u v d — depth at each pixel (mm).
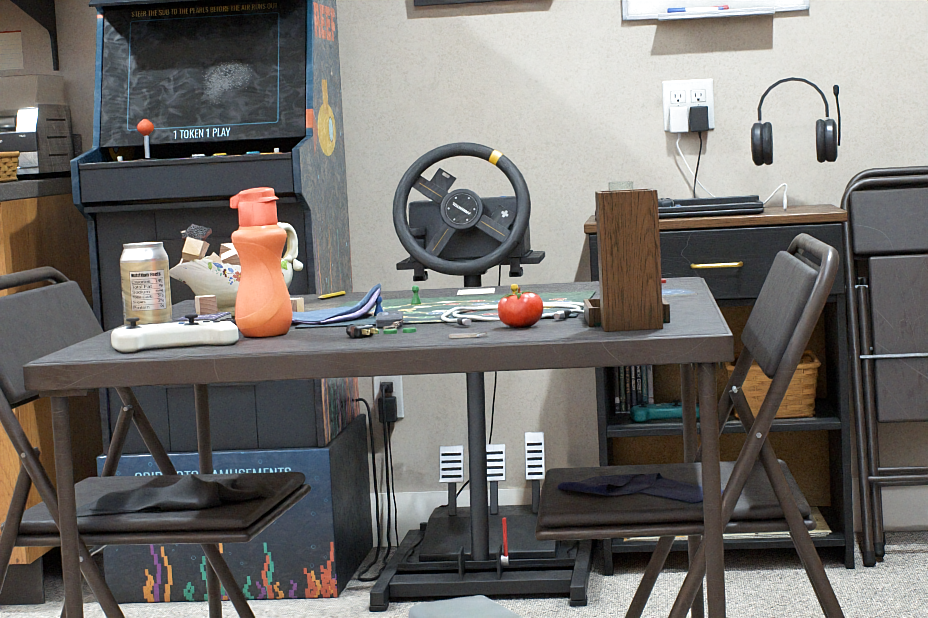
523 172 4524
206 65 4200
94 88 4611
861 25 4412
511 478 4595
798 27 4427
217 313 2783
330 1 4422
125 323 2695
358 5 4527
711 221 4094
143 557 4165
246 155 3986
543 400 4570
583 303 2705
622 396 4405
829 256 2498
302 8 4206
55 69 4592
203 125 4166
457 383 4587
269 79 4175
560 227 4527
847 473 4127
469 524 4357
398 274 4577
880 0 4402
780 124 4452
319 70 4243
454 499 4426
